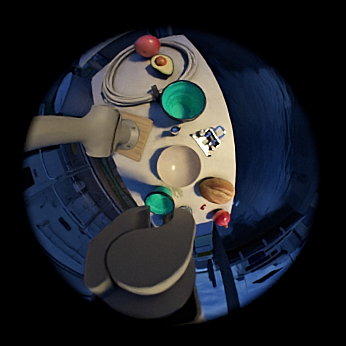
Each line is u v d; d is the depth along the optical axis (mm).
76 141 70
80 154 1018
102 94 148
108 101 172
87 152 108
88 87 268
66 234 650
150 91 165
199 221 379
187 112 188
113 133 132
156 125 213
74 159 885
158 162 203
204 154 239
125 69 115
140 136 217
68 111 265
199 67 113
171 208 255
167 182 229
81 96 268
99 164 1126
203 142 224
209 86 144
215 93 152
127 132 178
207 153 237
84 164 1119
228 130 198
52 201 596
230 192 205
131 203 1469
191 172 237
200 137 215
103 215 1725
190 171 240
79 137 70
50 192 591
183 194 308
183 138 224
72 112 315
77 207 1087
